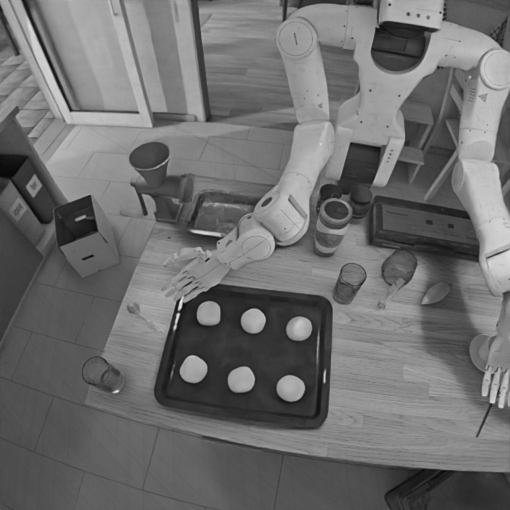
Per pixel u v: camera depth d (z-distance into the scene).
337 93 2.997
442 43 0.625
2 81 3.432
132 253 2.055
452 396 0.737
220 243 0.740
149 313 0.868
